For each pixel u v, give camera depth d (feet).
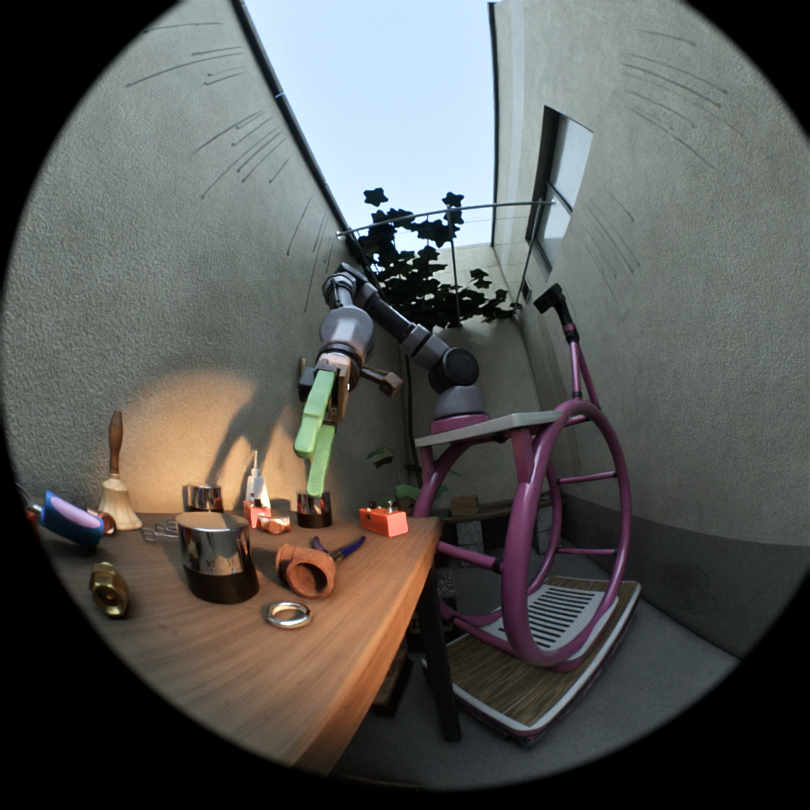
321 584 0.449
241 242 1.710
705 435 1.312
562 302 2.561
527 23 1.223
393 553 0.788
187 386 1.111
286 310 2.468
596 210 2.618
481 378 7.494
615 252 2.519
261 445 1.760
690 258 1.321
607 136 1.699
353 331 1.168
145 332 0.790
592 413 2.112
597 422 2.233
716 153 0.520
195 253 1.183
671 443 1.827
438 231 4.458
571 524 4.599
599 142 1.894
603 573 2.645
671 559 1.304
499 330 8.025
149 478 0.638
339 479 2.981
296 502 1.144
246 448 1.571
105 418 0.440
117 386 0.558
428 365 2.437
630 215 1.988
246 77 0.981
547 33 1.146
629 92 0.950
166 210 0.816
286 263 2.493
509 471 6.316
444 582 2.533
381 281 5.871
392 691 0.819
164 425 0.862
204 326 1.317
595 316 3.411
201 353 1.274
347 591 0.465
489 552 5.257
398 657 1.390
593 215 2.732
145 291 0.773
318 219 3.335
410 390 7.286
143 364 0.766
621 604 1.276
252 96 1.239
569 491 4.883
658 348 2.058
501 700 0.529
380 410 5.355
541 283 5.462
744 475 0.714
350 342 1.091
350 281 1.922
